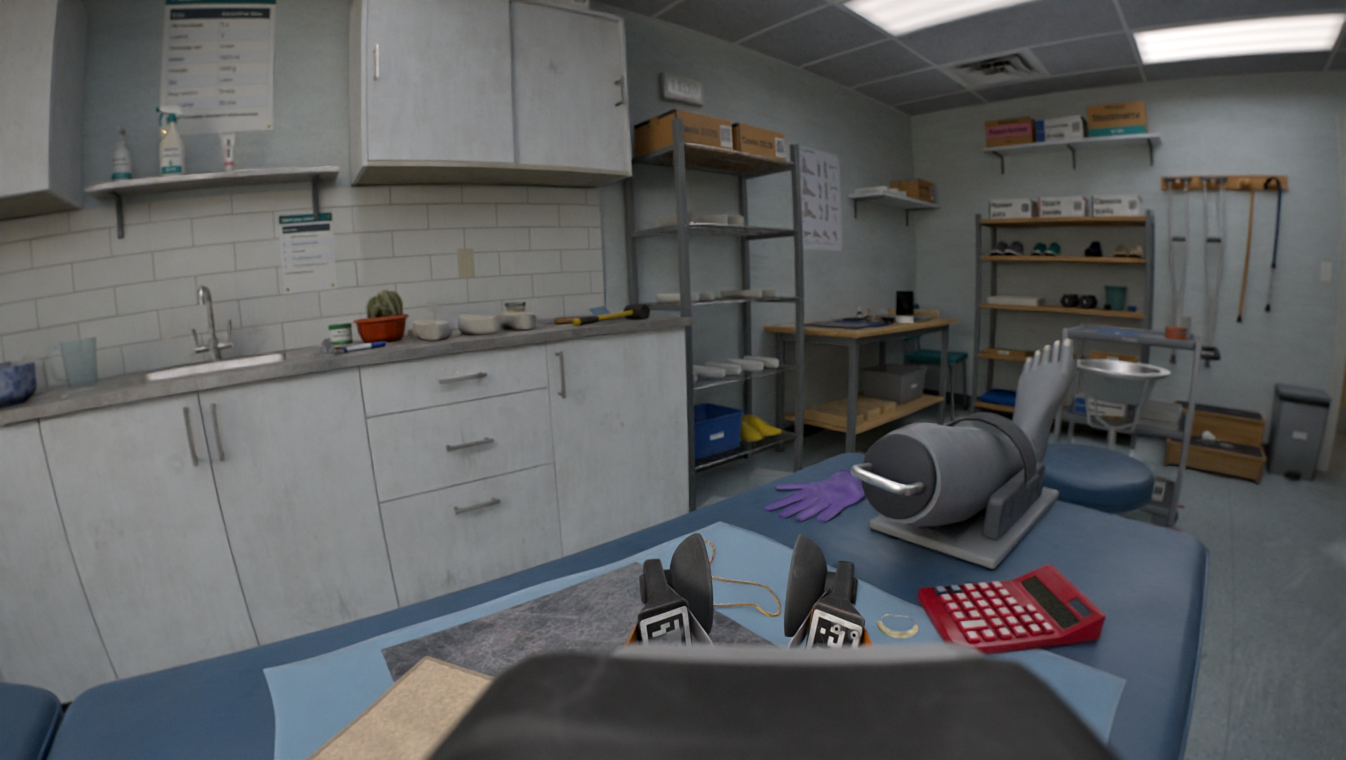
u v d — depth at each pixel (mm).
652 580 198
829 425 3063
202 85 1513
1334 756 570
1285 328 2067
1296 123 1763
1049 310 3147
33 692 320
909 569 551
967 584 481
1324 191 1713
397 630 498
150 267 1512
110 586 1104
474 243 2199
